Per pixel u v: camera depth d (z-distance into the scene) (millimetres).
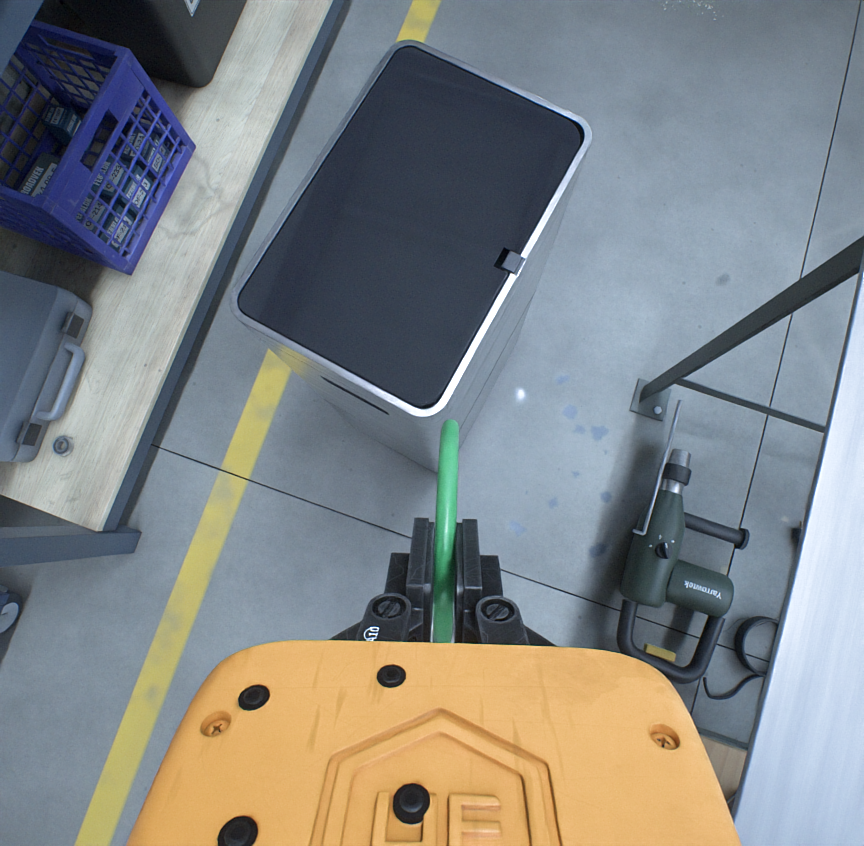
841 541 486
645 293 1365
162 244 1228
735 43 1481
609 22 1495
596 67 1472
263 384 1338
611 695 110
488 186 609
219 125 1276
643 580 1159
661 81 1463
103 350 1189
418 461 1228
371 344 581
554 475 1295
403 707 106
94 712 1218
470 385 725
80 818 1181
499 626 148
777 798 452
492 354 810
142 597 1258
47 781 1194
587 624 1239
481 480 1295
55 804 1186
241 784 91
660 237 1389
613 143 1434
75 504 1135
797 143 1429
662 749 100
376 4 1512
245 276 594
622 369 1334
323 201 608
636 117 1446
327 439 1314
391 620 149
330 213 606
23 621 1252
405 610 153
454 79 632
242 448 1313
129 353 1187
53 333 1104
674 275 1372
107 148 1030
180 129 1195
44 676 1231
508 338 968
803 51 1475
